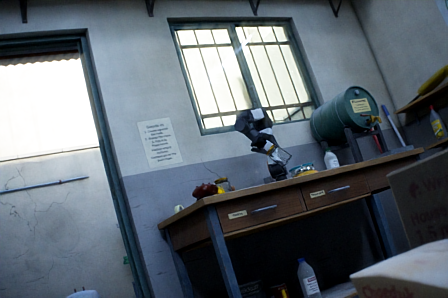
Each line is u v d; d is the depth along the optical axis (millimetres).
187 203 2657
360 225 3148
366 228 3163
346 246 3039
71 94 7250
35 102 6947
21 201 5264
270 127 2723
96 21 2780
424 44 3358
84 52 2741
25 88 6943
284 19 3525
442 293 695
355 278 894
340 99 2931
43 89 7069
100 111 2667
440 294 699
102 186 5766
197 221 2163
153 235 2509
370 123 2922
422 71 3415
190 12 3112
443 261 765
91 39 2727
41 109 6955
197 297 2497
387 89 3734
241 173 2874
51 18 2655
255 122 2733
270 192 2228
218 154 2848
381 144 2996
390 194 3367
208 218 2058
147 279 2451
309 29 3557
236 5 3312
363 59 3723
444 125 3231
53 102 7077
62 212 5442
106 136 2635
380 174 2586
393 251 2447
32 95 6959
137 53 2833
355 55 3695
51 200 5429
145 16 2946
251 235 2764
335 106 2960
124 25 2857
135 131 2662
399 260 868
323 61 3505
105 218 5650
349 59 3645
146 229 2503
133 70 2783
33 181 5404
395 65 3626
